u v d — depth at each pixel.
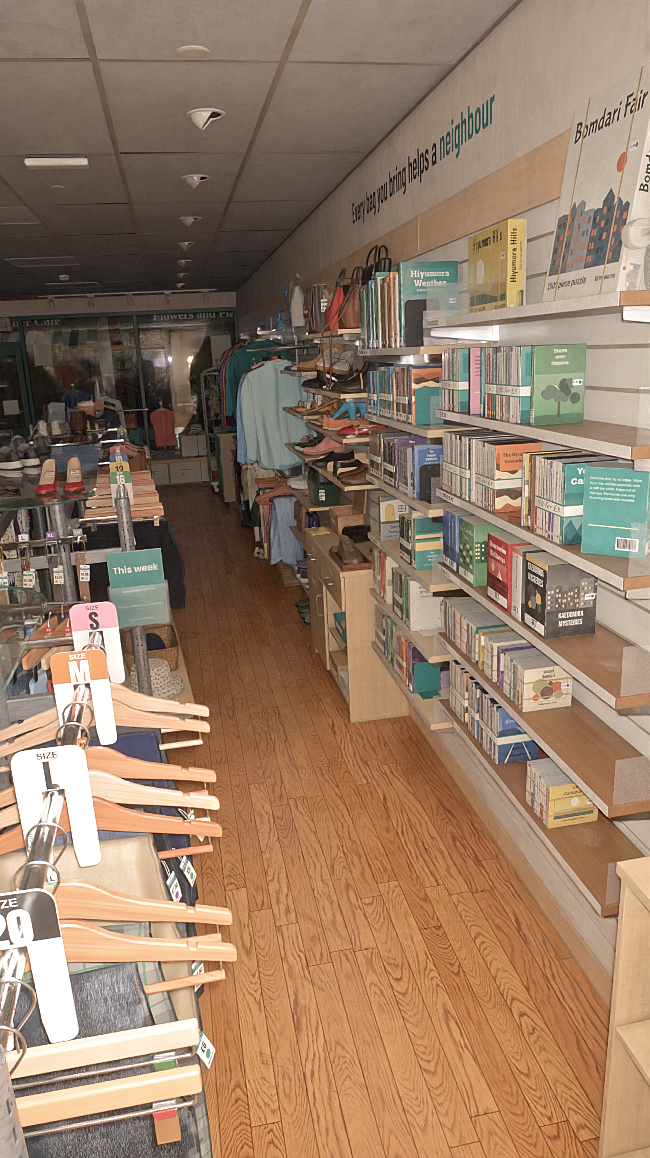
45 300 11.053
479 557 2.379
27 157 3.444
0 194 4.217
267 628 5.379
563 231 1.809
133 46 2.323
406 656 3.186
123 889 1.212
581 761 1.875
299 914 2.618
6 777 1.765
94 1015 0.935
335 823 3.118
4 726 1.738
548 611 1.929
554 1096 1.930
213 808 1.306
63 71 2.491
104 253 6.757
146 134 3.265
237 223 5.595
